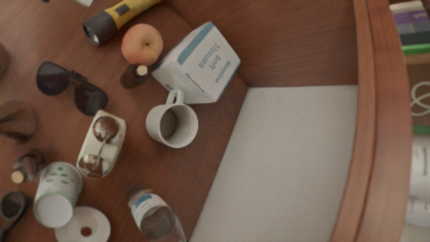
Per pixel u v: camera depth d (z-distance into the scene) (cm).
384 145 9.4
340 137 32.9
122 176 32.6
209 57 30.7
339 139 32.9
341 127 33.6
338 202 27.6
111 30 26.3
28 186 20.7
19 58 19.4
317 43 30.5
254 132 49.1
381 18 13.4
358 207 8.8
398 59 10.8
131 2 27.9
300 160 37.0
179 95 32.5
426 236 14.6
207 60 30.4
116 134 21.1
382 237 6.9
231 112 52.3
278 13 28.8
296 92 45.9
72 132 26.4
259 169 42.9
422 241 14.7
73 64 25.8
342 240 8.4
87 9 26.1
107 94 30.4
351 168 10.4
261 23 32.6
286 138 42.0
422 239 14.9
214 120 48.1
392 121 9.6
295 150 39.0
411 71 12.9
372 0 15.1
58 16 22.8
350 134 31.6
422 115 16.1
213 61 31.3
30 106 21.3
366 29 14.3
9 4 16.5
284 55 37.9
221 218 42.6
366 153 10.1
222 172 49.3
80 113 27.2
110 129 20.5
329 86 39.6
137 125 34.6
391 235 6.6
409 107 8.9
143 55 28.5
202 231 43.7
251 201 40.0
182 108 34.4
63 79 23.5
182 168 42.0
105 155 21.1
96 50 28.3
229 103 51.6
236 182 45.2
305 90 44.2
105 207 30.0
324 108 38.3
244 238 36.3
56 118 24.4
